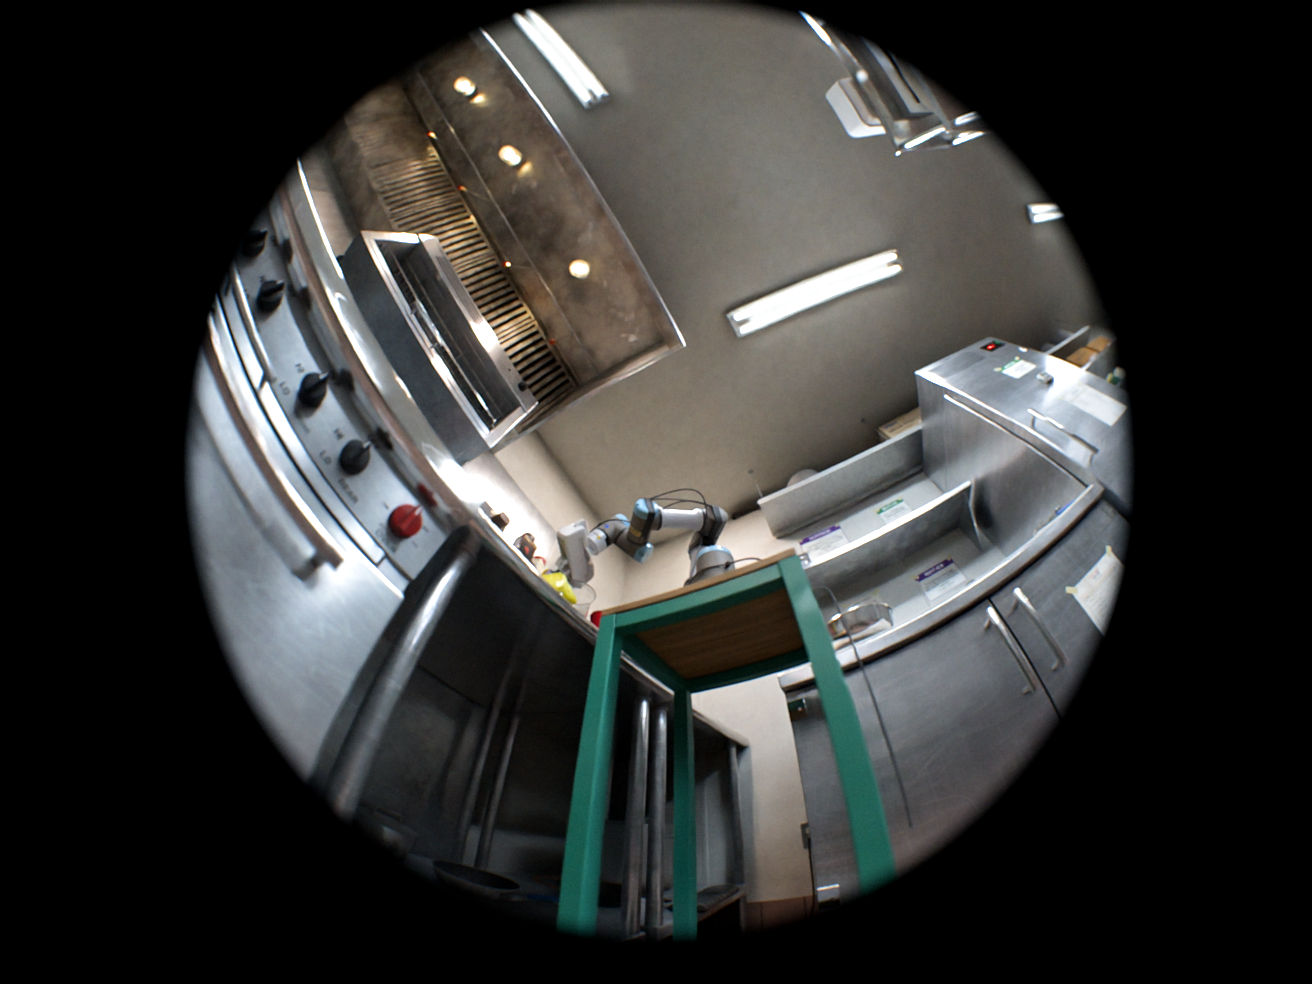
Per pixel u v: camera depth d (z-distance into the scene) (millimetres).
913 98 405
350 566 240
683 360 1890
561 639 585
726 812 830
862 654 603
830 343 1790
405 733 591
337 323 270
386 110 719
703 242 1543
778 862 561
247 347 167
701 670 629
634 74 979
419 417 381
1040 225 984
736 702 1266
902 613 1172
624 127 1185
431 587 382
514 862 527
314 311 247
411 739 595
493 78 870
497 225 1419
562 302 1669
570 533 774
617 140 1230
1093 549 333
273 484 152
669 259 1598
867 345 1773
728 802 867
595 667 439
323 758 317
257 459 139
